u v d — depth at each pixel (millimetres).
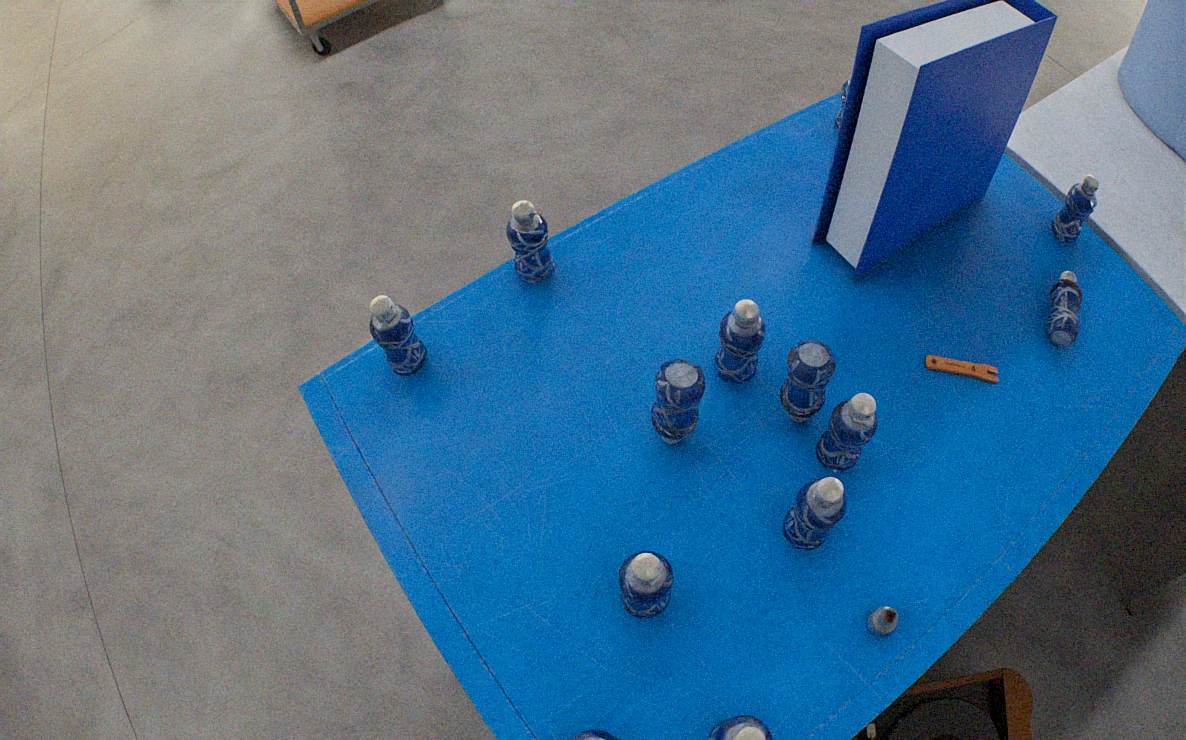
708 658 604
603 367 766
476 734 1458
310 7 2771
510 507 691
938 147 668
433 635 628
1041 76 2596
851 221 764
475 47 2778
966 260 815
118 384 2015
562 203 2253
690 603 631
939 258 818
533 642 621
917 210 760
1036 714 1349
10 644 1541
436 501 698
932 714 1243
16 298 2295
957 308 778
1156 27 848
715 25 2770
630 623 626
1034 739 1317
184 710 1476
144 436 1906
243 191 2431
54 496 1809
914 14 587
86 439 1913
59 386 2033
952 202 809
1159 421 1710
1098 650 1402
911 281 802
